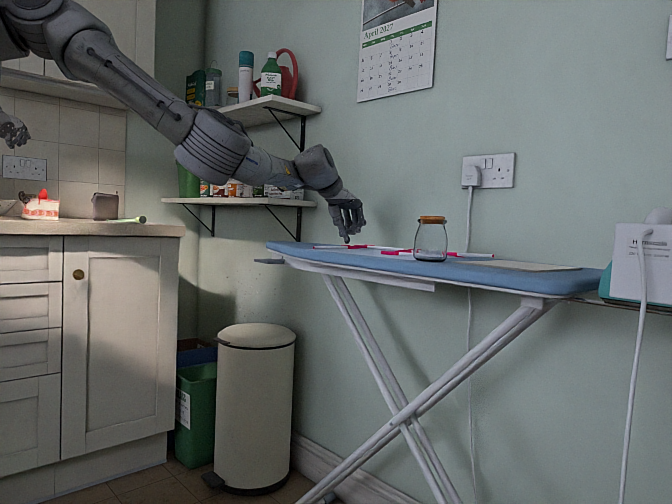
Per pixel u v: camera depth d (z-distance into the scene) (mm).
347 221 1266
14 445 1422
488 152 1238
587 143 1062
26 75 1628
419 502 1401
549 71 1122
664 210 673
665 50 954
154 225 1615
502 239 1210
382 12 1491
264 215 1979
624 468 655
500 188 1214
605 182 1036
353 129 1597
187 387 1748
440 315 1348
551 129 1120
